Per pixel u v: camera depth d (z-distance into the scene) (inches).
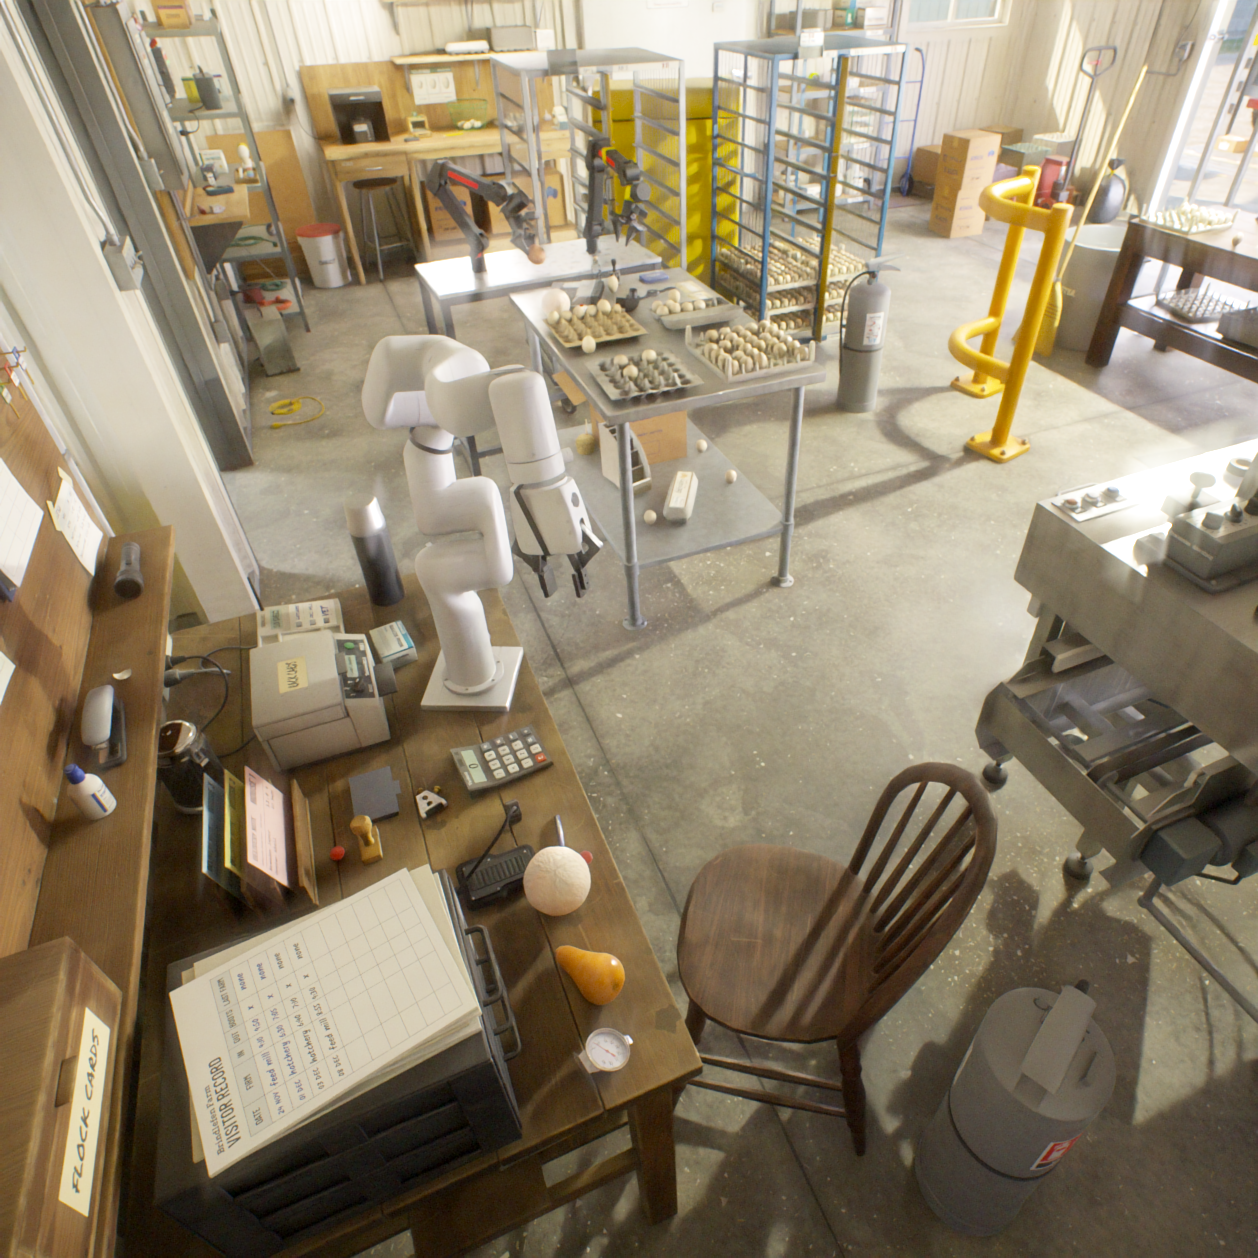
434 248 239.68
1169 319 167.09
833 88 151.69
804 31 142.11
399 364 48.92
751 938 62.74
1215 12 236.22
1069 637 66.84
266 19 212.39
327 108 227.04
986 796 50.93
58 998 31.03
